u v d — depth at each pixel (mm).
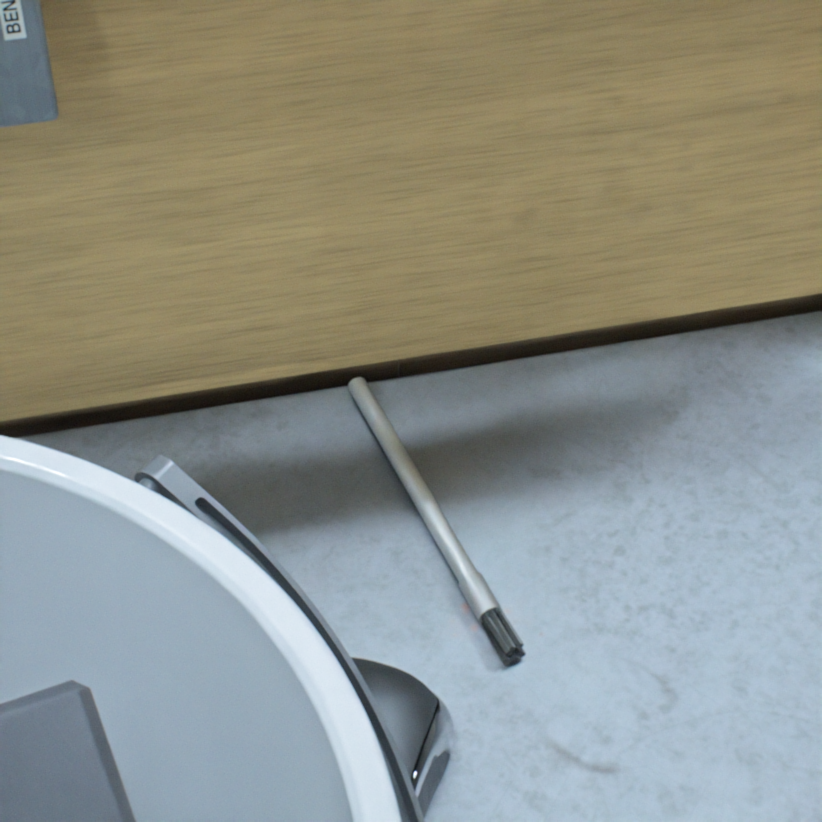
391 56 763
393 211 817
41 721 227
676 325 933
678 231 855
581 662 772
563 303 872
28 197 776
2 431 896
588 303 875
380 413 846
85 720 227
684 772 739
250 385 906
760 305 935
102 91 749
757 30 789
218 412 860
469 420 855
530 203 828
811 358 876
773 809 728
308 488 831
